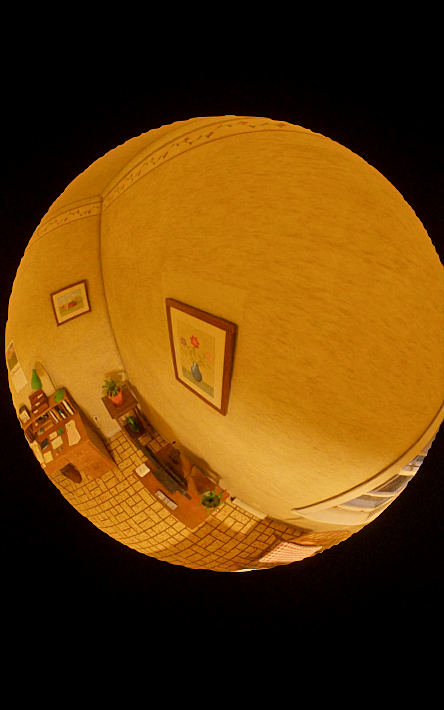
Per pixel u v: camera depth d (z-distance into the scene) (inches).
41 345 28.93
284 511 29.90
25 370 22.56
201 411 28.71
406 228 4.07
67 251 27.43
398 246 5.37
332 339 10.94
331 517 20.30
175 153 10.62
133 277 26.42
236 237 12.35
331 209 7.29
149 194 16.06
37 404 25.70
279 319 13.09
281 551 17.73
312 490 18.97
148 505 40.63
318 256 9.36
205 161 9.94
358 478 12.62
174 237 16.52
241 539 32.63
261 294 13.21
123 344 47.41
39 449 16.98
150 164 13.30
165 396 38.45
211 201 12.01
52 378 34.56
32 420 20.76
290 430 16.98
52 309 30.11
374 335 8.78
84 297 38.49
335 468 14.63
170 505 28.69
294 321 12.36
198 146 8.98
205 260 15.26
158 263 20.14
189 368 23.84
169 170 12.48
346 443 12.77
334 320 10.37
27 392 22.93
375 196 4.55
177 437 50.60
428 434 4.75
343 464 13.69
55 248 22.94
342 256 8.36
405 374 7.63
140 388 54.71
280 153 6.54
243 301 14.54
